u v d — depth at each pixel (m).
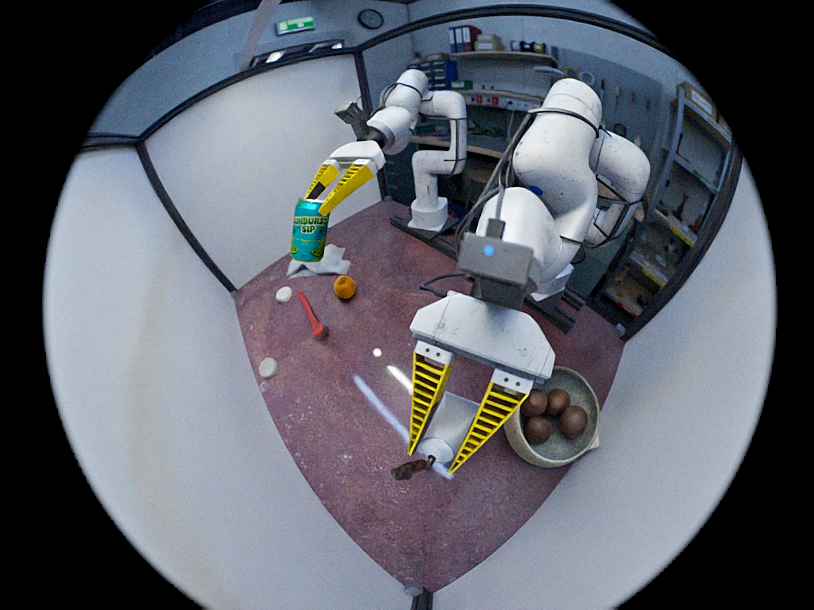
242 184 0.574
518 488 0.319
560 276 0.491
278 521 0.190
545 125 0.149
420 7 0.685
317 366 0.546
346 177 0.332
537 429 0.325
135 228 0.200
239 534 0.110
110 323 0.099
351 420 0.454
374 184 0.986
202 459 0.164
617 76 0.377
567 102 0.128
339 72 0.497
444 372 0.196
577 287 1.285
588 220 0.185
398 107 0.335
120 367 0.098
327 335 0.603
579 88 0.114
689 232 0.544
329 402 0.484
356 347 0.571
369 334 0.592
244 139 0.472
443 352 0.200
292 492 0.288
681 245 0.753
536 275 0.176
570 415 0.295
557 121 0.141
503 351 0.176
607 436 0.275
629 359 0.383
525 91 1.041
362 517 0.314
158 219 0.318
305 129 0.602
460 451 0.176
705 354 0.107
